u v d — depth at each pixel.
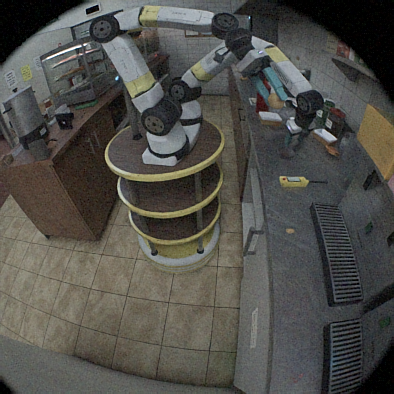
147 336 1.246
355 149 0.855
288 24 1.314
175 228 1.208
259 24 1.684
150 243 1.289
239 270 1.489
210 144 0.906
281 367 0.372
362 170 0.450
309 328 0.418
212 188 1.053
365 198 0.443
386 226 0.345
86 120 1.265
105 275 1.539
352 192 0.515
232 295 1.380
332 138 0.871
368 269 0.407
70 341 1.212
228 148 2.415
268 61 0.395
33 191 1.234
